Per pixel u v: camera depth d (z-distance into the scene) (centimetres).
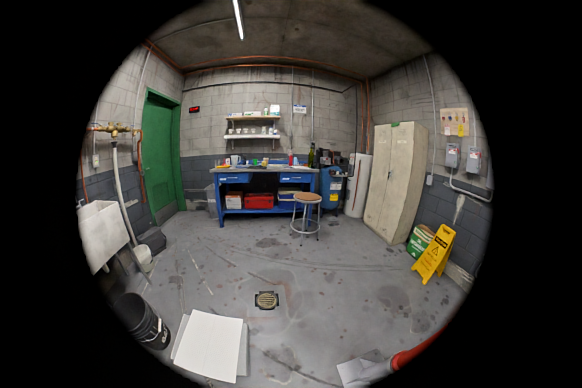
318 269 131.4
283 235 194.1
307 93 220.0
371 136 240.4
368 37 88.6
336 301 92.1
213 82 190.5
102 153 55.9
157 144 164.9
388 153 159.5
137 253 92.5
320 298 96.8
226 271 121.8
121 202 80.0
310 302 93.5
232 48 135.6
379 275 112.3
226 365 33.7
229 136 205.2
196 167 233.8
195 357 32.3
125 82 54.8
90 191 44.2
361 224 223.6
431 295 65.1
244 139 232.6
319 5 55.4
